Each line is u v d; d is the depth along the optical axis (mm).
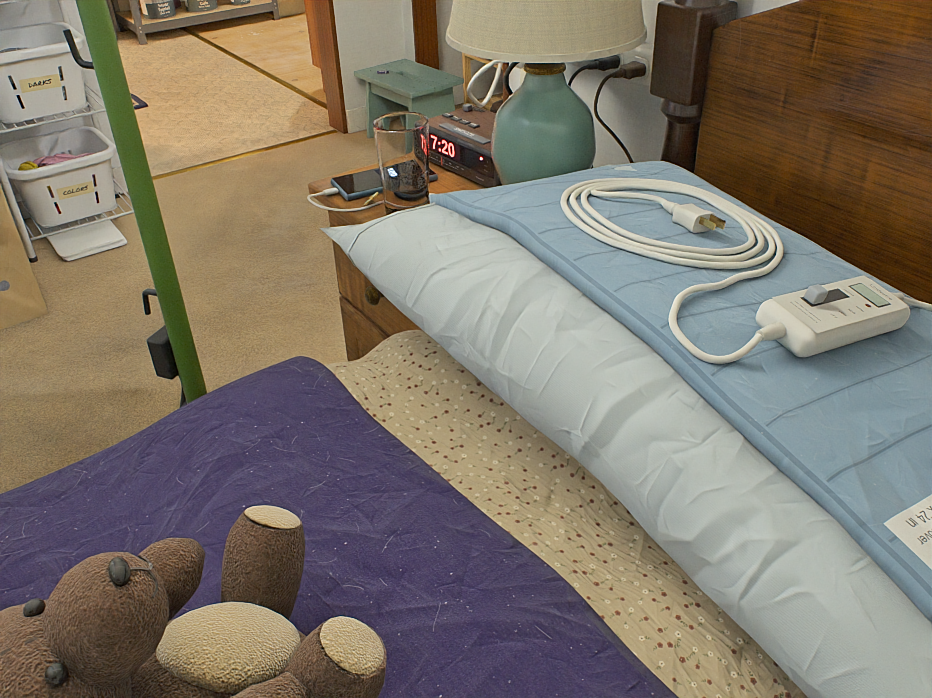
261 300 2240
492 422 805
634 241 715
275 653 505
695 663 586
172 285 1026
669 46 1035
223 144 3206
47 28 2465
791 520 532
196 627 501
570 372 637
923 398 608
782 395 582
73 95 2365
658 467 581
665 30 1032
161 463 754
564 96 1096
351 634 475
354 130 3259
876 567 508
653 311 623
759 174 1020
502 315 688
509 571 638
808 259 761
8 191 2339
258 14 4947
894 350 652
